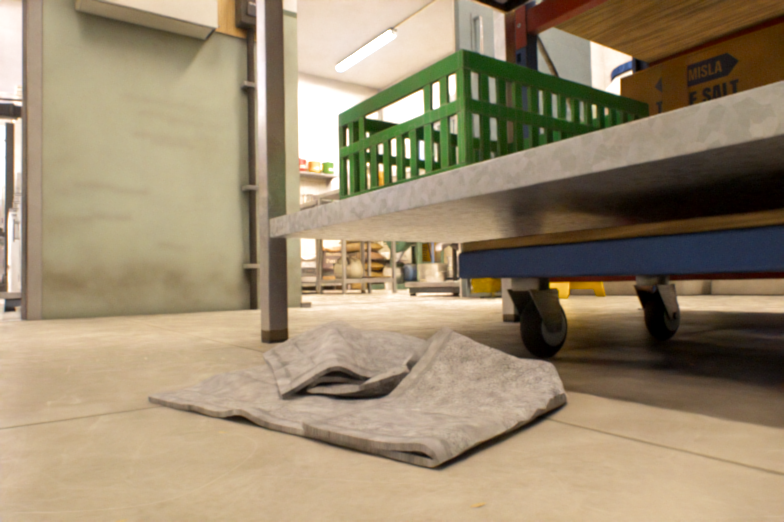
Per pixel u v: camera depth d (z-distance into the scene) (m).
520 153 0.458
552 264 0.547
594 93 0.803
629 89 1.105
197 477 0.273
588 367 0.577
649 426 0.348
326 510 0.230
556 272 0.543
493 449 0.308
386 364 0.486
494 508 0.228
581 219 0.721
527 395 0.379
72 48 1.831
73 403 0.458
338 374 0.443
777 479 0.253
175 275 1.985
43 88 1.779
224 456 0.306
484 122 0.673
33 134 1.755
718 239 0.420
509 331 0.997
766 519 0.212
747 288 2.432
